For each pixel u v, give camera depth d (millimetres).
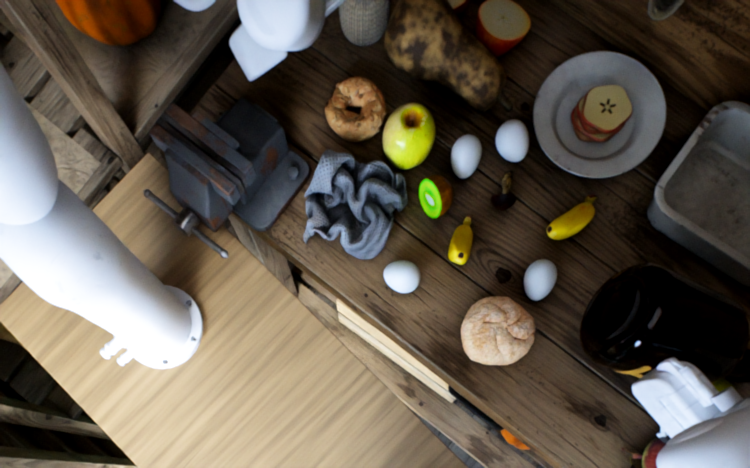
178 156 647
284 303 737
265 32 487
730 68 661
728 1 606
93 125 724
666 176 672
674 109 730
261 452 733
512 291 738
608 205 733
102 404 751
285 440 731
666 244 726
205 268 746
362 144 759
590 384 727
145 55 779
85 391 753
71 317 758
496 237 742
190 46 775
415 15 663
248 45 609
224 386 739
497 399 735
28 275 453
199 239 748
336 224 718
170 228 752
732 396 446
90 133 802
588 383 727
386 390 724
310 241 760
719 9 618
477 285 742
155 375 747
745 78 659
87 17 709
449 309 743
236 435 736
